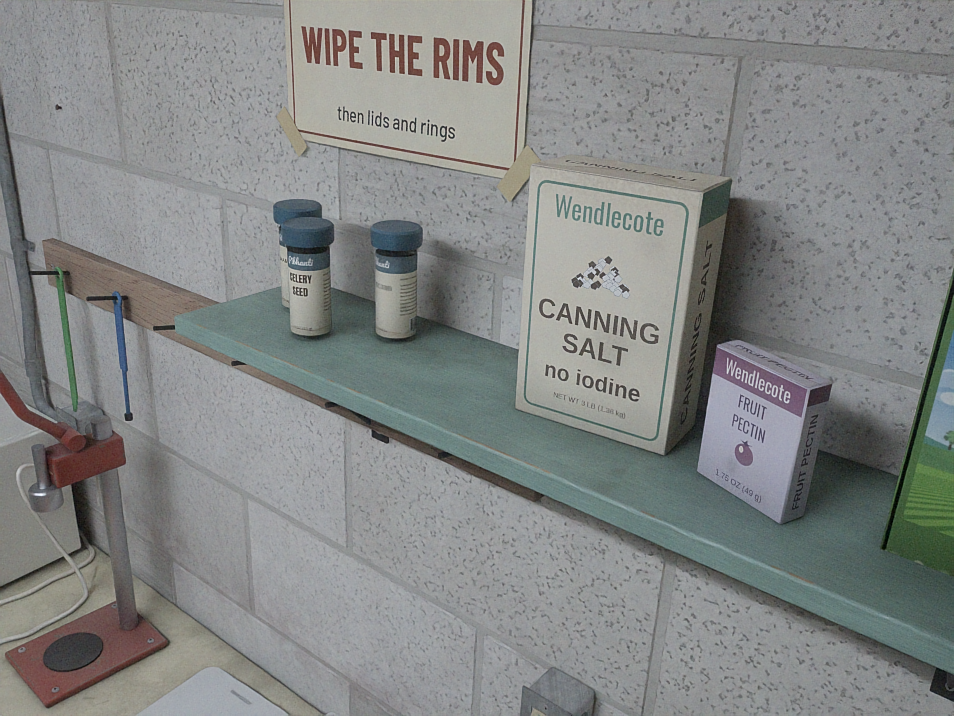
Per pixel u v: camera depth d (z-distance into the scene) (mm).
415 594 1019
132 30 1052
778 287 641
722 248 663
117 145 1142
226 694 1209
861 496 591
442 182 814
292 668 1242
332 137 881
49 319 1416
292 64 890
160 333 1168
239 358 798
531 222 630
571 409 662
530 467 611
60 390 1468
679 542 549
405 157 826
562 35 697
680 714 815
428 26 768
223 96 980
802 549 532
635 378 624
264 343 794
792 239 625
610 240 601
